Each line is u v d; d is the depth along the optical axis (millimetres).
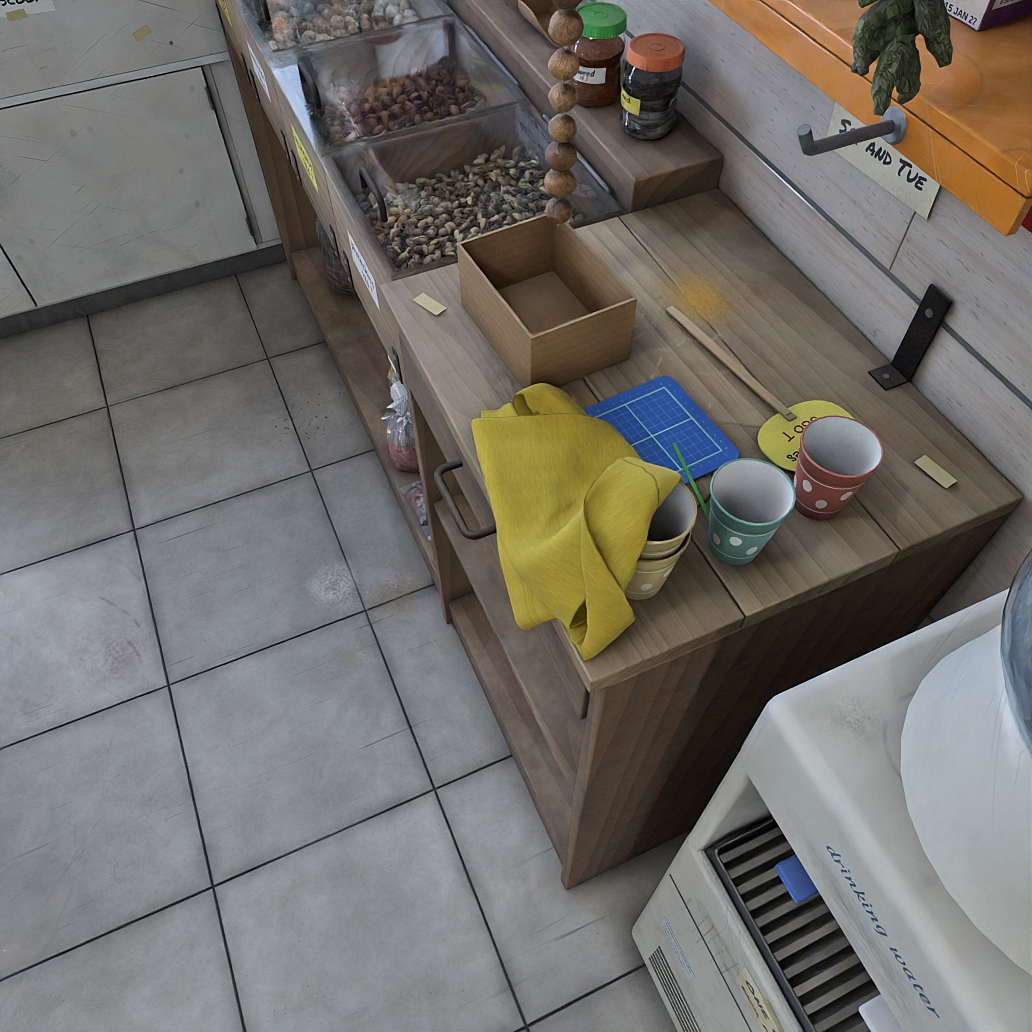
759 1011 853
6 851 1455
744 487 762
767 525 701
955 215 784
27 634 1697
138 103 1862
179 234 2131
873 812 547
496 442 841
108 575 1777
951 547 843
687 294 990
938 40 424
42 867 1439
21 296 2082
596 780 954
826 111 891
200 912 1397
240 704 1608
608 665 717
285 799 1504
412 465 1787
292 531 1840
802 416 871
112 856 1449
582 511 672
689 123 1129
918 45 505
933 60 494
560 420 844
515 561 759
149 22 1754
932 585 920
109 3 1700
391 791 1511
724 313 972
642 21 1150
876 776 561
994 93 473
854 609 866
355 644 1680
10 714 1599
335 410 2045
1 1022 1308
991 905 493
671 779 1108
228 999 1324
